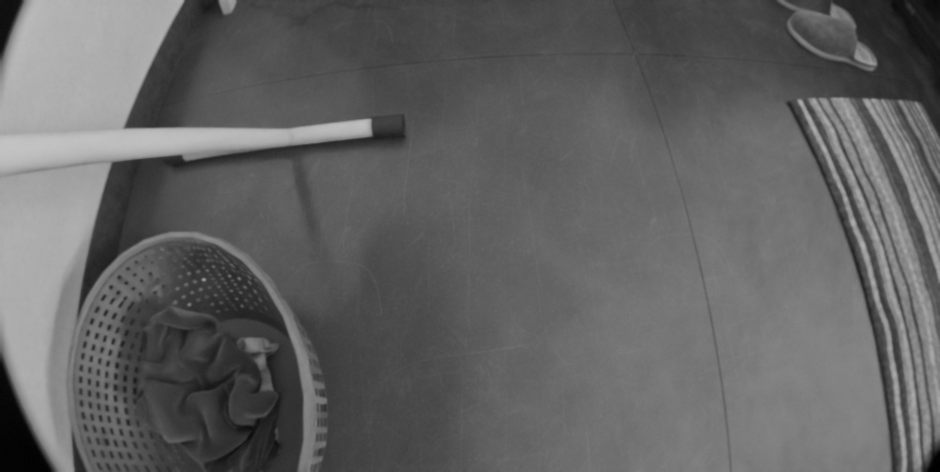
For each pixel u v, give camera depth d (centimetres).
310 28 67.8
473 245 50.9
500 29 66.3
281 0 72.2
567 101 59.8
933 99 64.9
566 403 43.1
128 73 52.4
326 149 56.8
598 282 48.8
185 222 52.2
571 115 58.8
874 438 37.3
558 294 48.3
